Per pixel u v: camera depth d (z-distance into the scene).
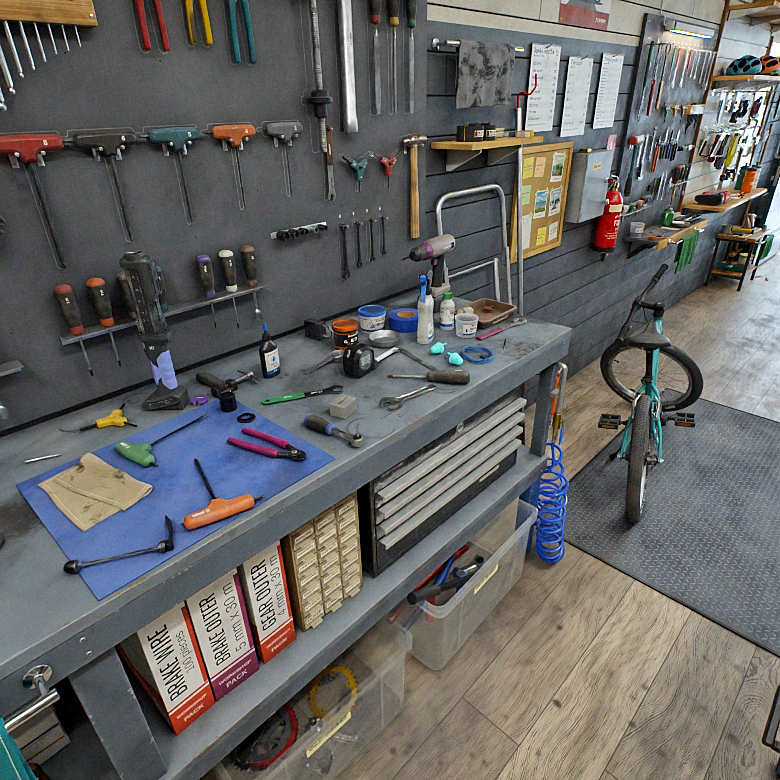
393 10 1.398
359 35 1.379
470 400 1.263
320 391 1.233
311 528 1.101
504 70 1.767
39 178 0.987
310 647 1.173
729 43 3.294
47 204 1.009
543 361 1.487
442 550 1.438
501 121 1.950
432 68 1.623
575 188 2.427
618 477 2.378
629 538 2.047
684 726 1.436
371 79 1.451
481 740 1.415
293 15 1.235
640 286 3.624
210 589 0.954
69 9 0.916
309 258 1.497
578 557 1.973
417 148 1.661
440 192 1.835
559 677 1.565
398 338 1.455
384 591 1.304
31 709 0.641
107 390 1.207
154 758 0.922
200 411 1.167
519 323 1.577
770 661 1.595
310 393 1.226
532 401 2.957
